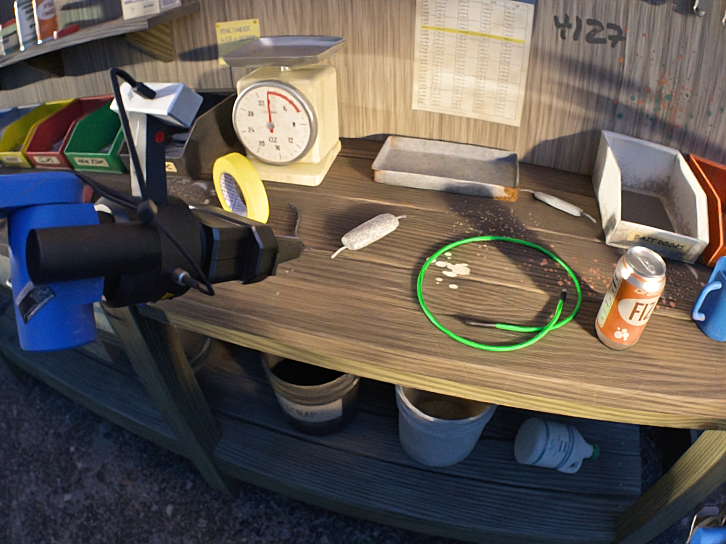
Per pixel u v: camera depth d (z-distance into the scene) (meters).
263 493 1.256
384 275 0.632
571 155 0.839
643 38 0.636
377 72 0.864
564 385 0.483
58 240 0.227
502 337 0.538
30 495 1.134
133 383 1.253
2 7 0.962
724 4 0.509
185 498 1.224
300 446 1.112
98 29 0.759
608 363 0.494
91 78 1.065
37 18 0.845
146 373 0.869
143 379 0.895
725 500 1.017
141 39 0.836
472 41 0.764
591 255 0.654
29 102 1.192
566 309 0.569
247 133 0.812
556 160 0.857
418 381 0.625
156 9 0.774
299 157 0.813
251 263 0.406
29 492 1.142
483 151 0.875
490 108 0.838
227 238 0.382
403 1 0.755
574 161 0.844
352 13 0.798
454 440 0.954
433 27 0.770
